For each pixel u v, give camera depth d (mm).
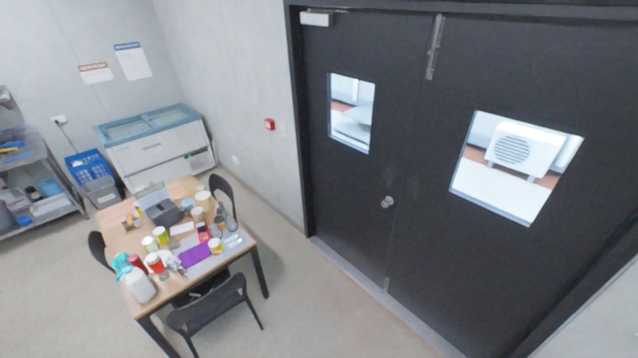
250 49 2148
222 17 2247
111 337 2143
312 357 1987
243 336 2119
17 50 2692
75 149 3334
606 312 1089
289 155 2425
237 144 3229
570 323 1215
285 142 2378
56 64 2915
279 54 1907
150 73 3524
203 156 3782
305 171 2381
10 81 2746
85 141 3368
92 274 2619
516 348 1485
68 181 3356
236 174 3733
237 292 1923
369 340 2068
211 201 2190
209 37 2570
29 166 3115
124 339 2128
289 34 1726
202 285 1981
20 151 2765
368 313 2234
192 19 2669
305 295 2378
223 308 1831
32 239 3011
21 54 2720
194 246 1898
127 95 3460
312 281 2487
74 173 3295
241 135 3024
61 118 3106
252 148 2957
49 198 3160
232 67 2491
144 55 3401
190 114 3544
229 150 3526
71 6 2811
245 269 2612
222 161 3949
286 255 2731
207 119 3632
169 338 2124
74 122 3220
